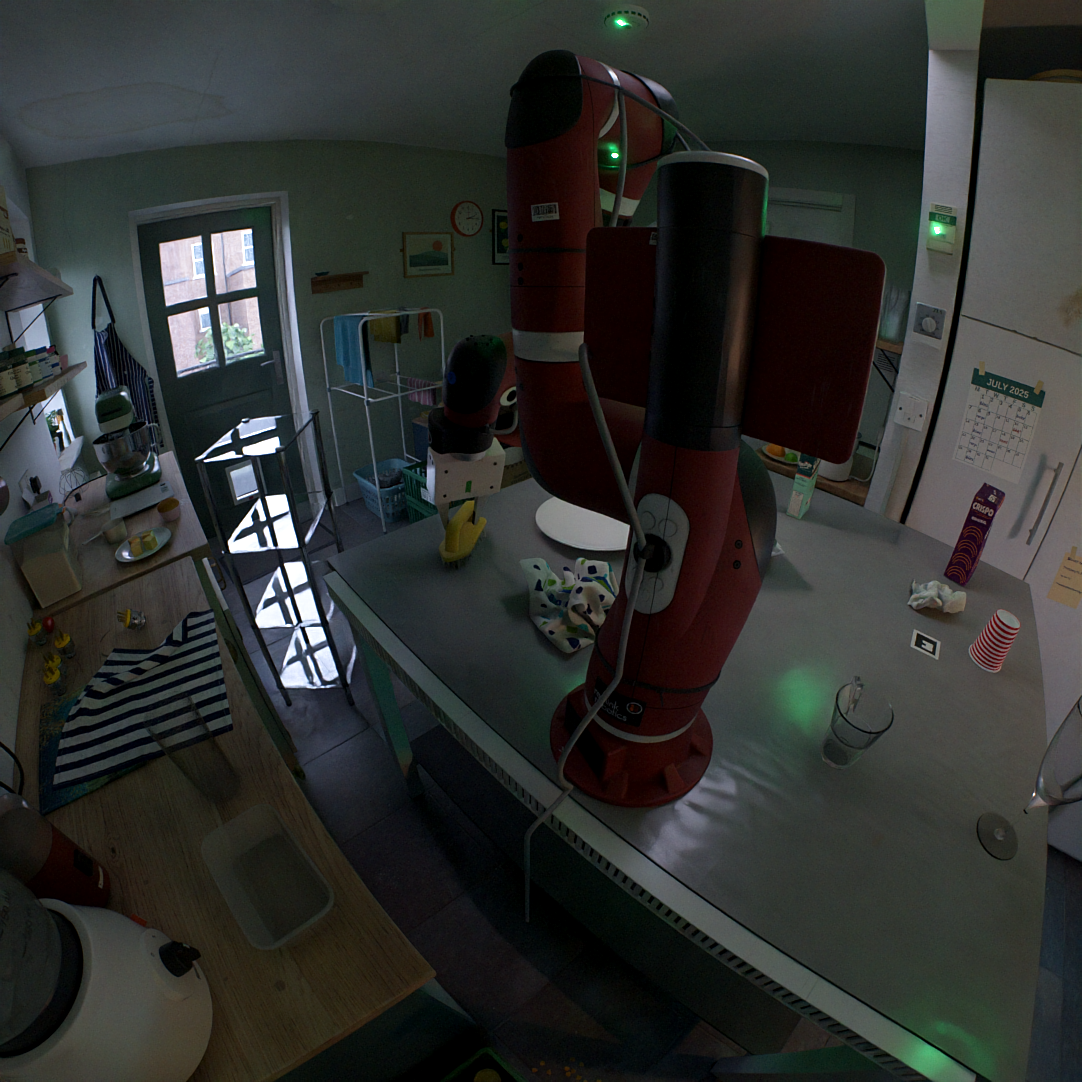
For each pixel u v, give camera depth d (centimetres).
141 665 61.5
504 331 353.6
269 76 110.4
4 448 76.1
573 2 85.1
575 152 35.0
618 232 35.3
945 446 97.7
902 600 79.2
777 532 102.4
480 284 320.1
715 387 31.5
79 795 40.8
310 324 249.2
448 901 108.5
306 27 84.7
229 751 52.7
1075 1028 42.7
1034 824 34.8
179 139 141.0
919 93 89.3
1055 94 40.5
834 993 27.0
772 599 81.4
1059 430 71.1
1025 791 39.2
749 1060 53.8
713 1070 62.0
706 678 44.0
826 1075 33.4
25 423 96.2
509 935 100.4
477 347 63.0
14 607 62.9
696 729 56.9
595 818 48.2
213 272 210.2
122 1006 16.7
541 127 34.0
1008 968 22.5
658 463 36.2
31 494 85.5
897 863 37.0
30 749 44.4
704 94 144.2
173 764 49.1
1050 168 49.1
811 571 88.8
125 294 166.1
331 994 29.3
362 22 88.6
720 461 34.5
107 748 48.2
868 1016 24.0
